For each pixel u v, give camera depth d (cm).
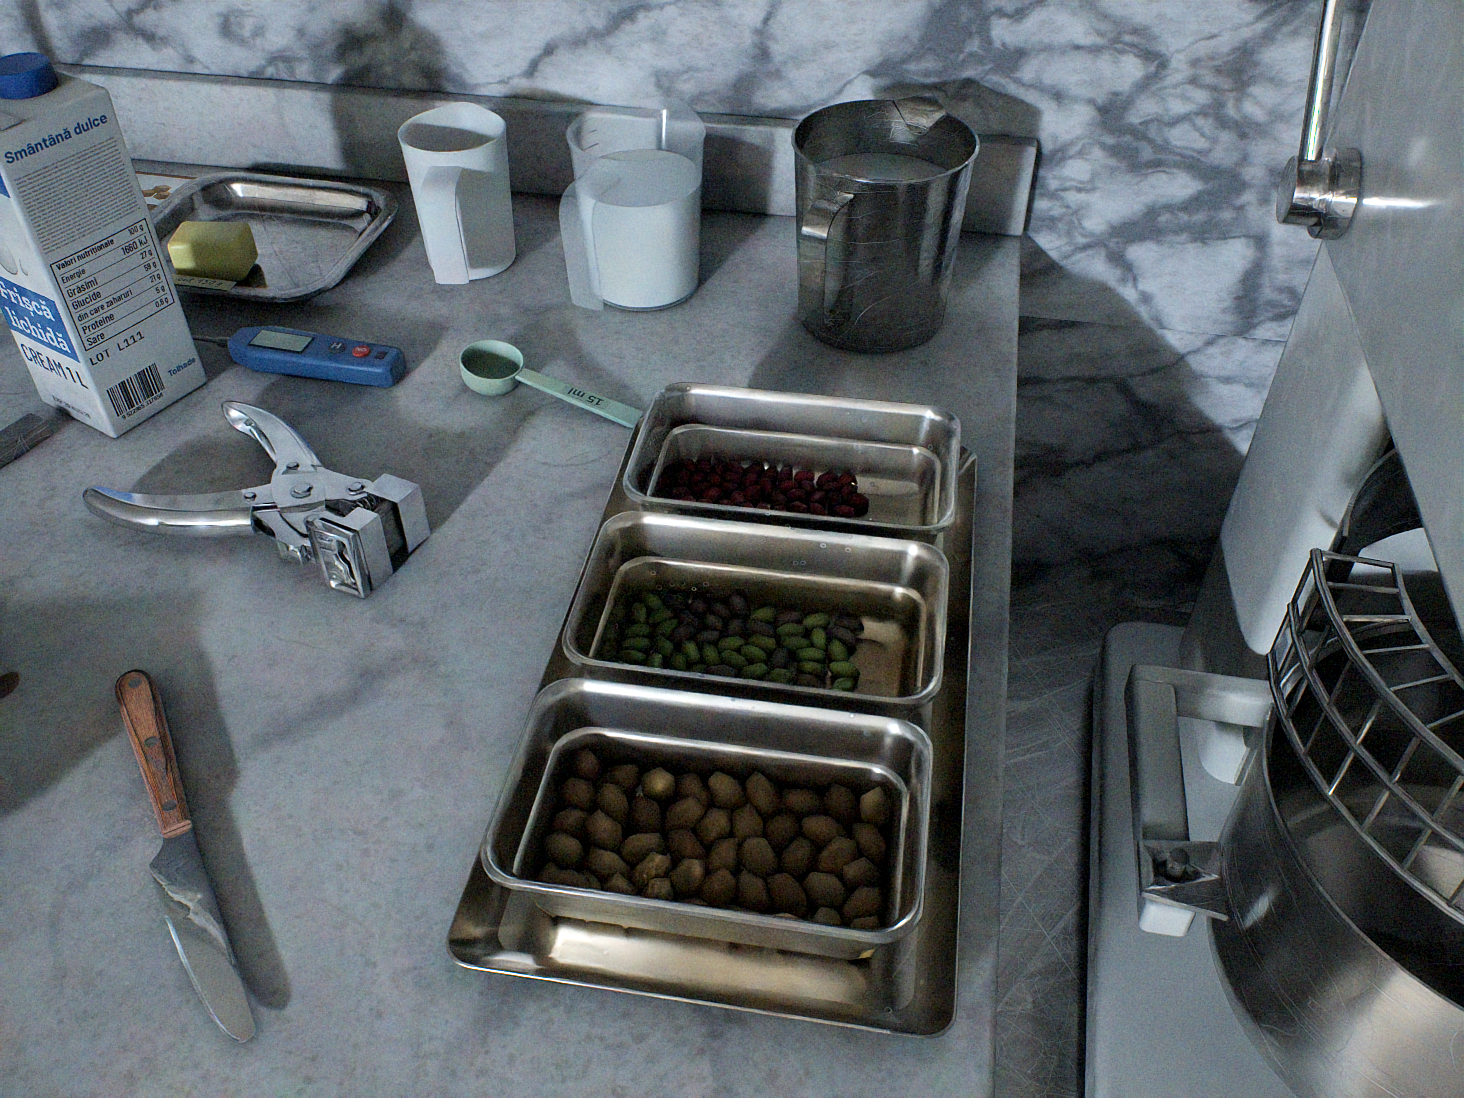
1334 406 71.6
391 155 98.1
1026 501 112.1
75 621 64.4
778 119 91.8
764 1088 46.6
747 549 62.4
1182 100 86.3
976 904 52.3
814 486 70.5
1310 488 74.4
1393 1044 57.1
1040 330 100.3
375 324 84.7
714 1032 48.2
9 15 98.3
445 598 65.5
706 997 48.6
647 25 89.6
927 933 50.9
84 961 50.5
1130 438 105.6
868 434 70.2
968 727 59.1
